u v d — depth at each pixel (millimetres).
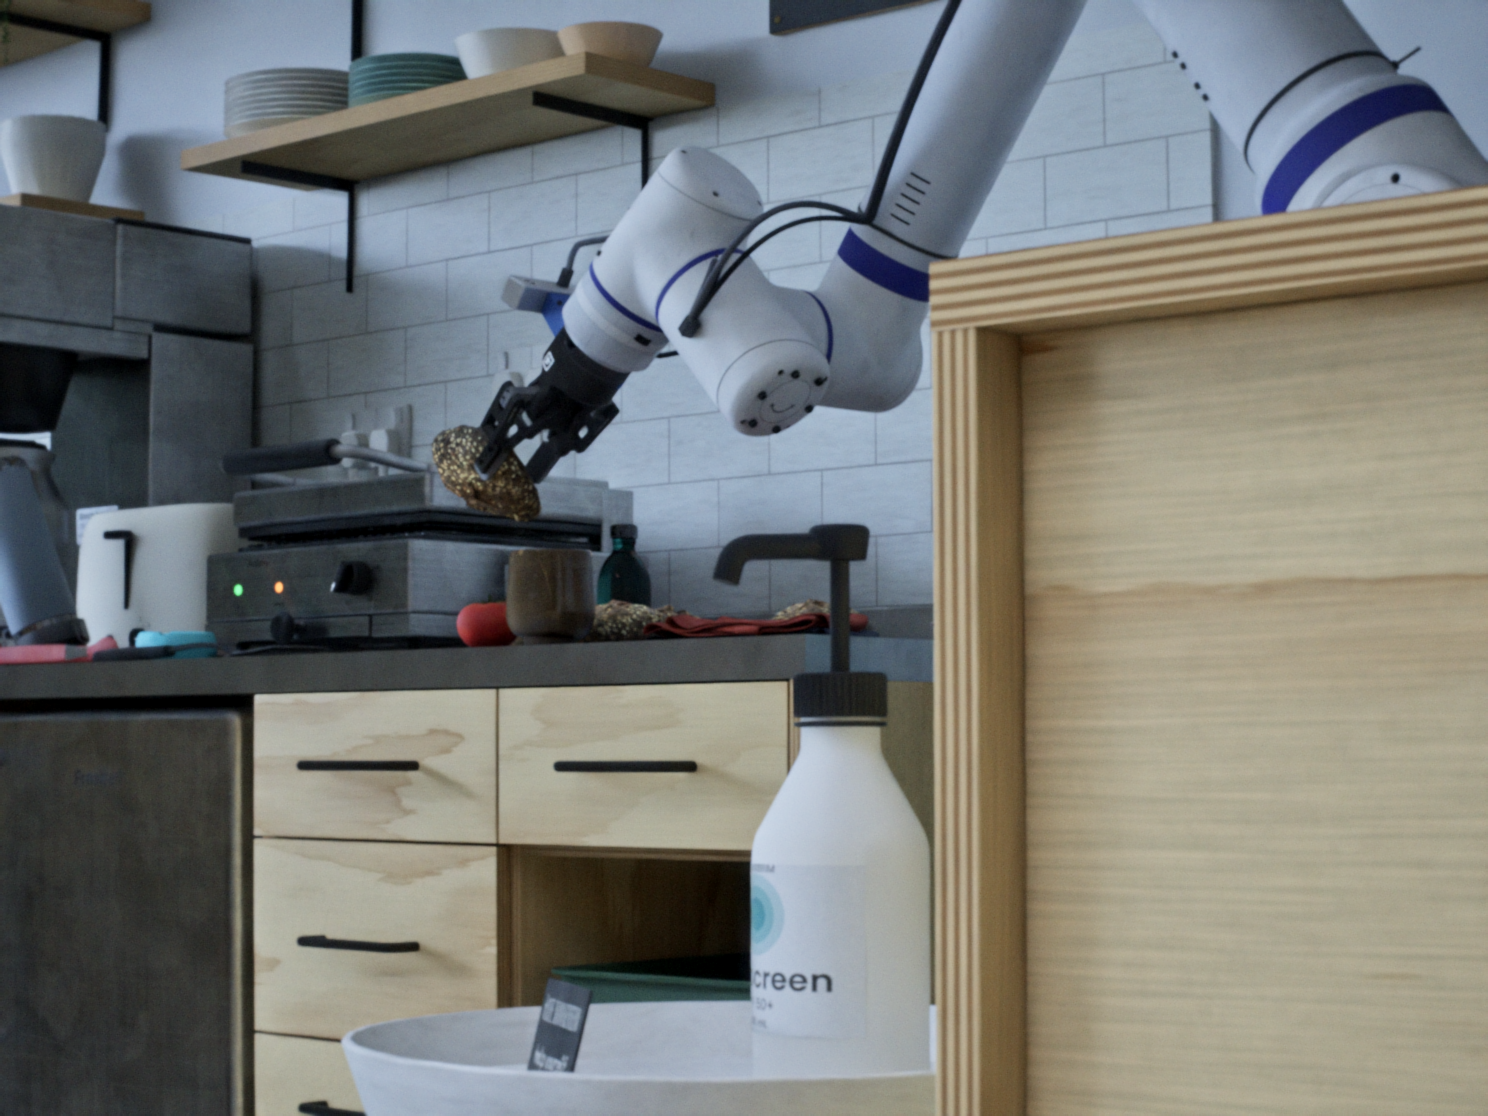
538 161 3391
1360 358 785
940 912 845
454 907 2525
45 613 3198
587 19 3360
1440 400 768
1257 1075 795
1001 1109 839
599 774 2413
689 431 3204
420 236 3525
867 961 1120
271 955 2692
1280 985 792
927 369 2983
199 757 2805
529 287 2593
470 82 3178
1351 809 780
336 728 2644
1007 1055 843
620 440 3275
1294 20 2046
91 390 3659
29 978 2988
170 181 3893
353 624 2913
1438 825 761
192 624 3184
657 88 3142
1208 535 816
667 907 2637
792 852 1128
